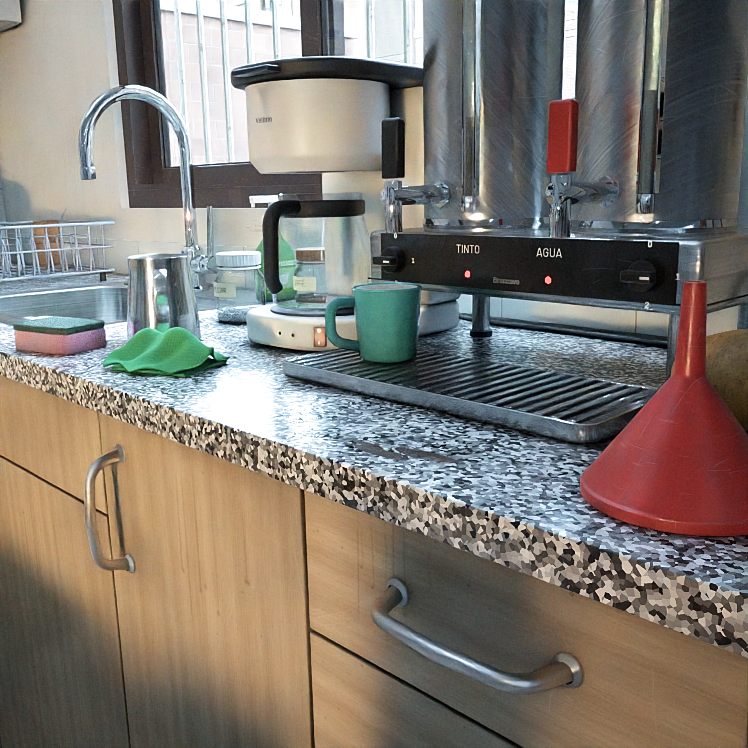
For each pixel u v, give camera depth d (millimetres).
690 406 448
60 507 1026
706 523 421
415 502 504
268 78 871
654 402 464
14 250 2338
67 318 1012
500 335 1010
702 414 446
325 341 900
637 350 900
